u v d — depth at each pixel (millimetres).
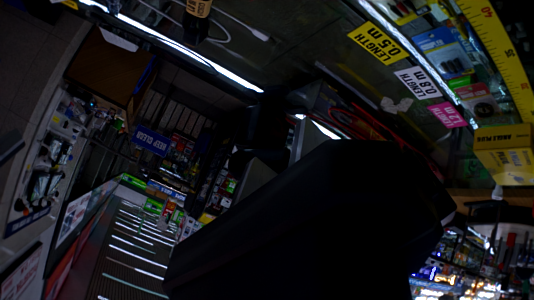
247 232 86
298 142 131
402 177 70
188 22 308
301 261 64
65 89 1922
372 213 68
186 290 96
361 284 56
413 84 284
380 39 244
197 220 3151
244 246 83
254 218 88
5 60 1337
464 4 158
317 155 84
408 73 271
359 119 416
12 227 1558
